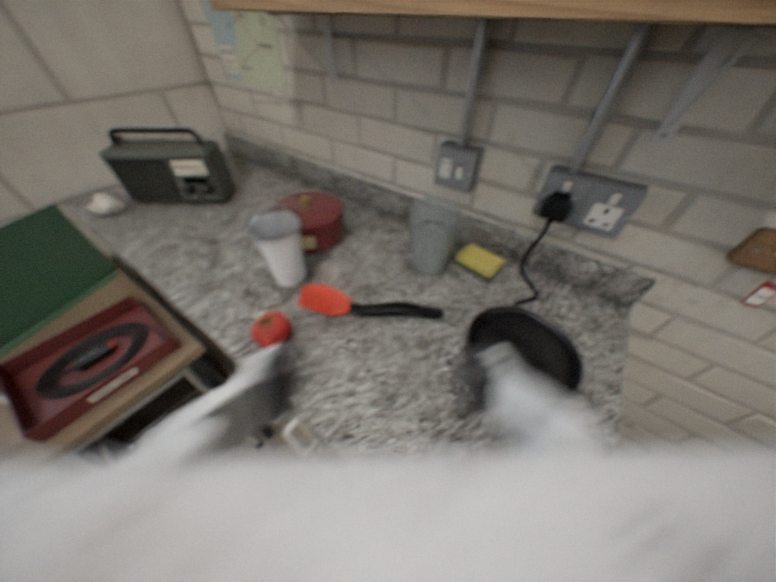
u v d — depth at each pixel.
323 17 0.587
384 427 0.380
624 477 0.051
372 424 0.383
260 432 1.184
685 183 0.419
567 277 0.581
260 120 0.920
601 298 0.558
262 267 0.611
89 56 0.726
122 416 0.834
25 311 0.661
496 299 0.552
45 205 0.772
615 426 0.385
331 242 0.653
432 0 0.308
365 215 0.771
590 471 0.053
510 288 0.575
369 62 0.591
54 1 0.651
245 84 0.857
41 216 0.656
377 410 0.396
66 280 0.722
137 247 0.655
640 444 0.773
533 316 0.501
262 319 0.444
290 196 0.691
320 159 0.861
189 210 0.777
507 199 0.591
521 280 0.593
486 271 0.576
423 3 0.315
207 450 0.066
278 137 0.913
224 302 0.537
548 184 0.488
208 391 1.001
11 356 0.622
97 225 0.718
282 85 0.767
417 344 0.475
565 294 0.565
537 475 0.052
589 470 0.053
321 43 0.631
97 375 0.585
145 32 0.790
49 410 0.538
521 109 0.484
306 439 0.805
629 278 0.512
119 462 0.053
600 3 0.241
